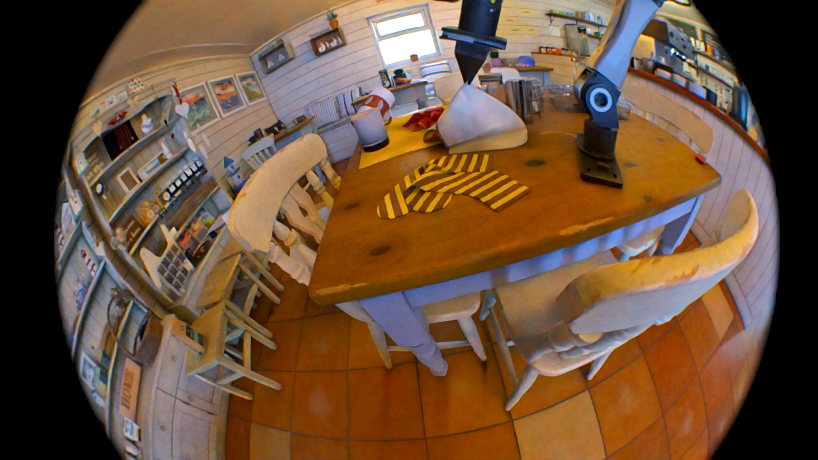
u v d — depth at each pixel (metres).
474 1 0.186
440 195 0.316
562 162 0.309
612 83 0.181
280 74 2.206
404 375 0.841
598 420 0.463
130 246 0.543
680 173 0.209
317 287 0.256
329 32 1.884
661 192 0.201
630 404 0.431
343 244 0.299
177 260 0.822
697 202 0.245
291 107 2.597
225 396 0.812
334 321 1.116
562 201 0.249
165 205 0.810
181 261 0.863
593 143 0.265
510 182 0.298
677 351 0.429
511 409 0.634
